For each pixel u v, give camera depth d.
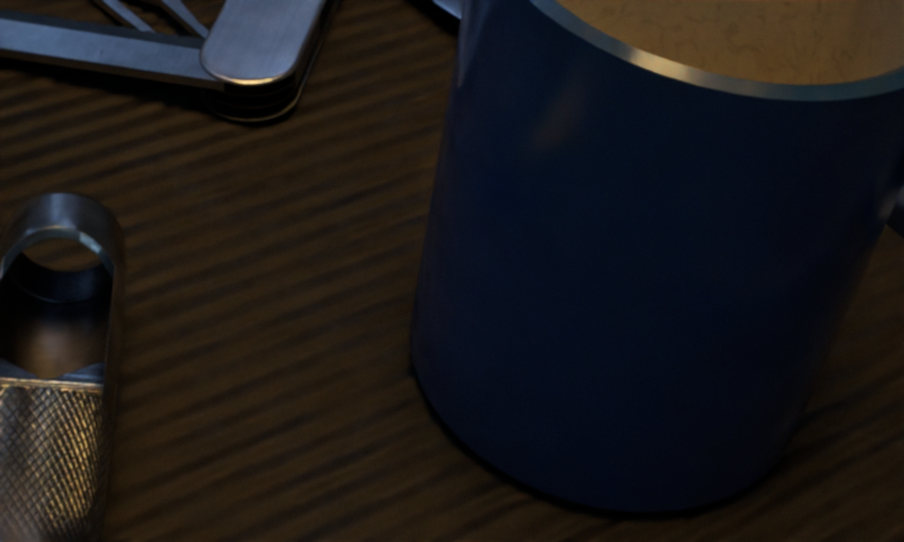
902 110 0.287
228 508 0.327
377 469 0.339
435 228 0.335
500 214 0.309
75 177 0.387
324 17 0.434
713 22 0.356
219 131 0.406
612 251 0.298
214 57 0.407
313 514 0.329
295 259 0.379
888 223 0.419
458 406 0.340
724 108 0.276
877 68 0.332
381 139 0.413
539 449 0.332
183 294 0.366
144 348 0.353
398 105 0.423
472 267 0.322
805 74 0.350
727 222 0.291
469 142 0.312
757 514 0.346
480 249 0.318
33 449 0.298
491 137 0.305
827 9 0.341
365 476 0.337
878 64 0.332
